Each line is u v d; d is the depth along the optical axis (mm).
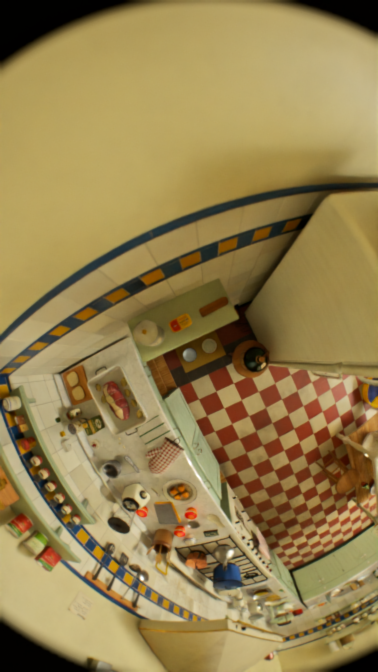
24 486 485
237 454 1981
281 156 321
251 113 191
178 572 909
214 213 460
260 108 180
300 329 976
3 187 122
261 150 294
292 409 2020
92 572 418
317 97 140
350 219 384
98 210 300
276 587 956
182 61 70
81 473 910
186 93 131
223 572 916
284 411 2019
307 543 1824
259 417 2015
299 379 2046
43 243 285
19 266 287
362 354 570
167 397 1397
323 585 1091
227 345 2076
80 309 613
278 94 145
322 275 617
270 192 453
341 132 233
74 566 372
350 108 149
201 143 244
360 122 185
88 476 949
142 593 498
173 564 892
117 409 1049
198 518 1075
